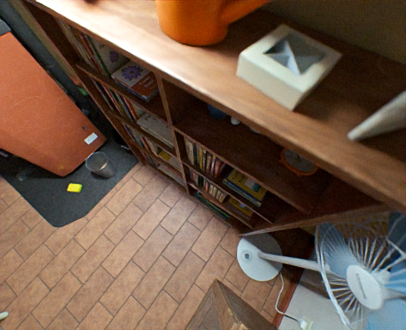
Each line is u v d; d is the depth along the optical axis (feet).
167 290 3.936
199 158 2.322
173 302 3.851
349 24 1.199
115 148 5.315
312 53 1.064
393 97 1.021
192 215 4.582
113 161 5.146
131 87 1.952
